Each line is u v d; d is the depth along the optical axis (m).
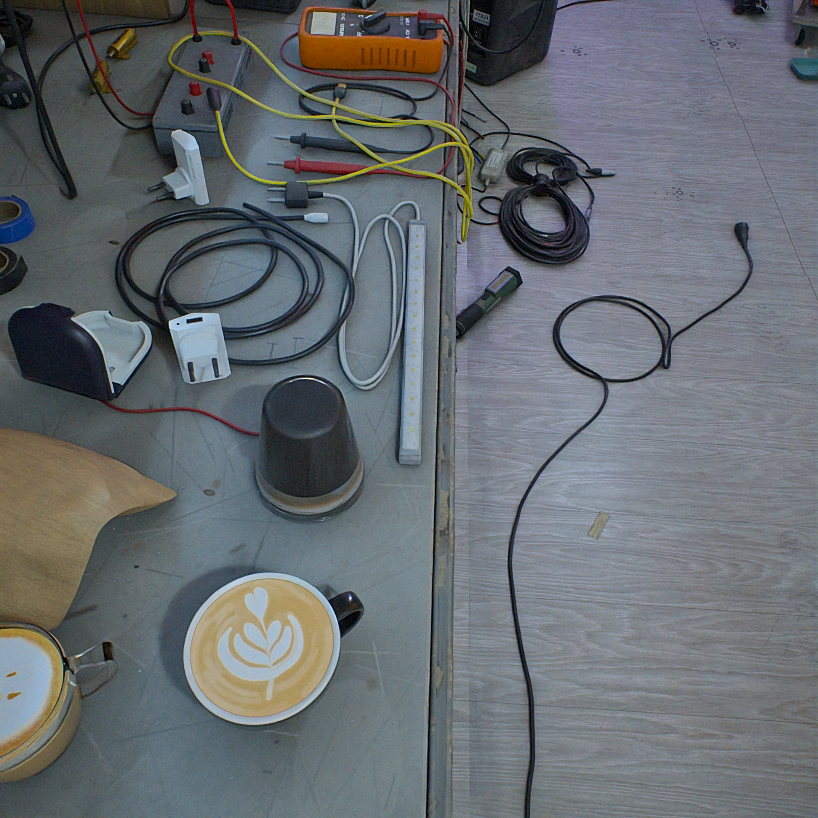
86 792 0.464
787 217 2.193
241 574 0.557
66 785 0.466
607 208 2.177
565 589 1.435
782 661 1.371
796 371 1.818
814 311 1.952
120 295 0.729
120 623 0.530
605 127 2.441
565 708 1.299
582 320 1.888
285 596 0.489
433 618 0.546
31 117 0.904
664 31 2.871
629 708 1.305
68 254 0.761
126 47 1.006
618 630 1.390
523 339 1.837
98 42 1.020
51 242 0.770
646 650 1.370
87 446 0.620
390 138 0.918
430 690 0.516
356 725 0.496
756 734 1.290
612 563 1.474
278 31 1.067
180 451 0.621
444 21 1.016
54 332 0.587
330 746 0.487
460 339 1.826
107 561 0.558
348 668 0.519
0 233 0.755
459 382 1.741
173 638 0.525
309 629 0.476
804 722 1.307
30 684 0.439
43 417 0.635
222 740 0.486
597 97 2.553
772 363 1.830
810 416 1.733
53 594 0.504
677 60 2.737
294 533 0.580
